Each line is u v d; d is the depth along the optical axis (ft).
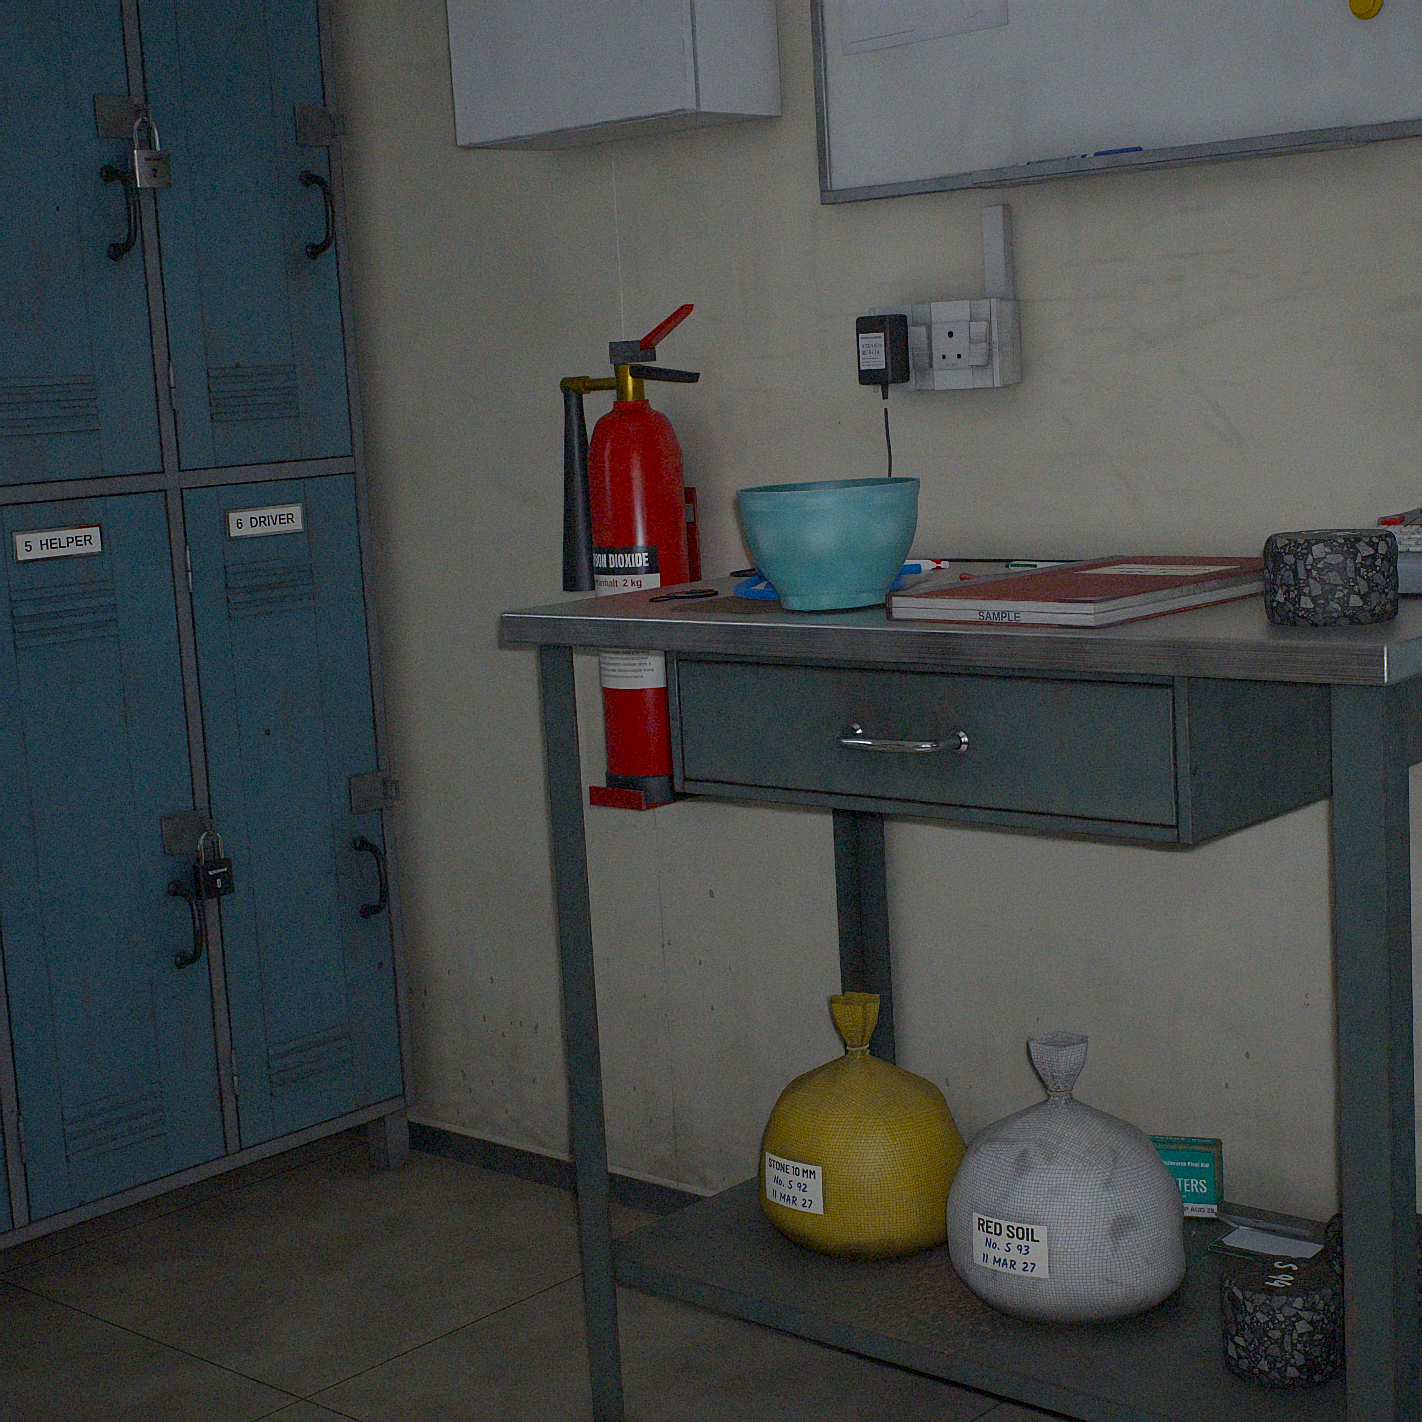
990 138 7.770
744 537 8.802
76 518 9.002
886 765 6.523
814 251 8.386
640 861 9.418
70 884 9.065
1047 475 7.866
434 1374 8.216
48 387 8.884
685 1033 9.389
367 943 10.174
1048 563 7.511
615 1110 9.727
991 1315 6.930
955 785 6.373
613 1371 7.626
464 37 8.699
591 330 9.176
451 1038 10.366
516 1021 10.060
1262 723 6.137
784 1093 7.685
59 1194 9.099
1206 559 6.864
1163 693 5.896
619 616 6.984
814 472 8.532
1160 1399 6.314
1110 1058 8.036
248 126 9.498
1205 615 6.116
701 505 8.923
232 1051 9.658
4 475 8.766
